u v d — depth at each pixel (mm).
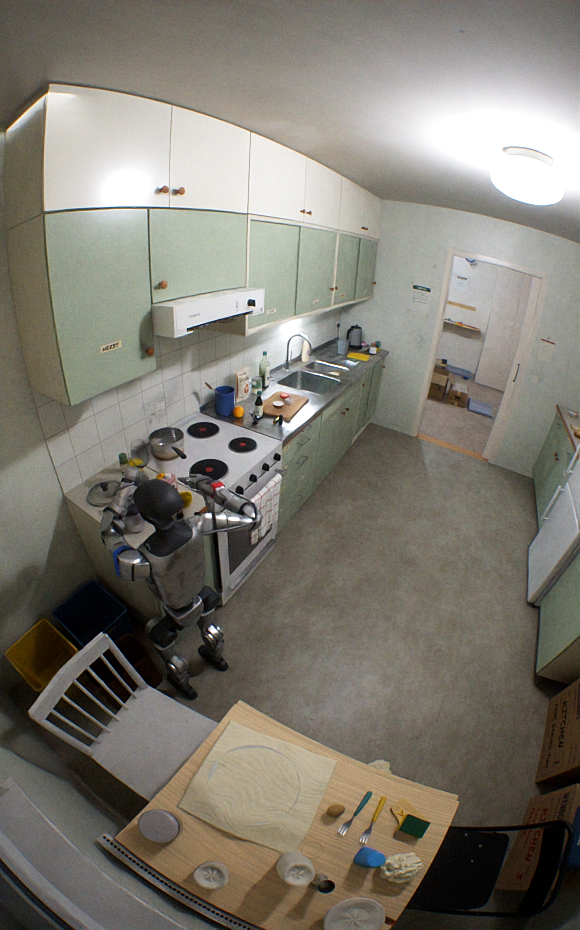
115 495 1107
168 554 985
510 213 1967
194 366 2025
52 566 1540
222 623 1954
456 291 5567
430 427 4107
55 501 1474
